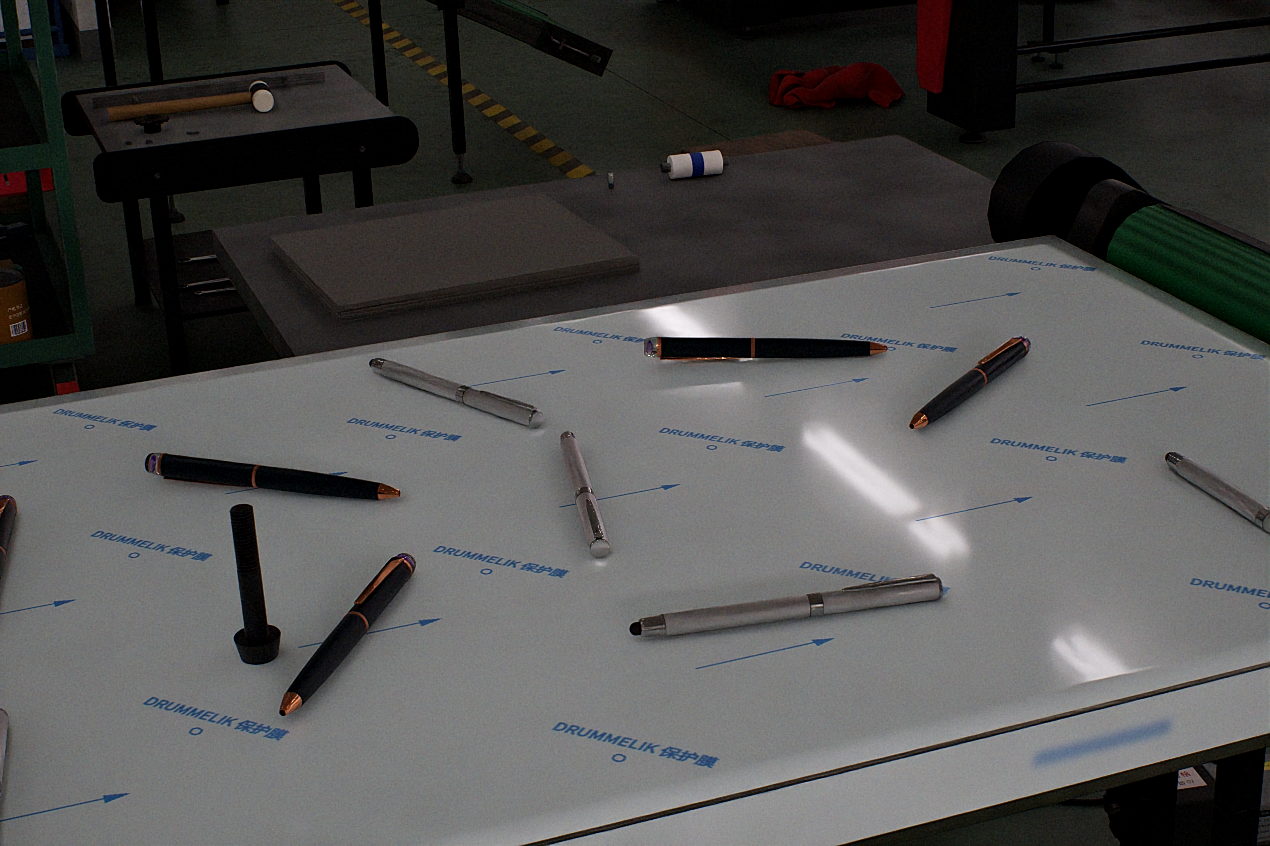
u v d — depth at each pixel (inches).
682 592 36.83
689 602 36.46
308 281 94.94
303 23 278.96
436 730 32.77
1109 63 239.38
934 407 43.28
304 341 88.59
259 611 34.78
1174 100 222.15
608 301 91.92
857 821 31.63
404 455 43.09
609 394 45.79
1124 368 45.95
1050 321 48.95
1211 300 49.98
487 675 34.35
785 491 40.64
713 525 39.34
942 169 109.80
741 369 46.87
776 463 41.91
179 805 31.03
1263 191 189.49
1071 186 57.26
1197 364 46.00
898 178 108.50
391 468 42.49
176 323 152.26
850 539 38.53
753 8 255.69
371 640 35.64
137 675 34.82
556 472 41.96
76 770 32.07
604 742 32.23
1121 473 40.75
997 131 212.62
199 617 36.70
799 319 49.79
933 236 98.98
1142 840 94.22
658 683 33.86
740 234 100.40
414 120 226.14
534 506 40.48
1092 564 37.16
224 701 33.89
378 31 217.32
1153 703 32.95
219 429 44.85
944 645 34.63
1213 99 222.00
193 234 171.28
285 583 37.81
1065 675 33.53
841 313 50.06
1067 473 40.86
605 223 102.94
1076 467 41.11
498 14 198.74
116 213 196.88
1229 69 234.65
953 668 33.91
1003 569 37.13
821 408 44.52
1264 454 41.31
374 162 153.08
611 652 34.90
